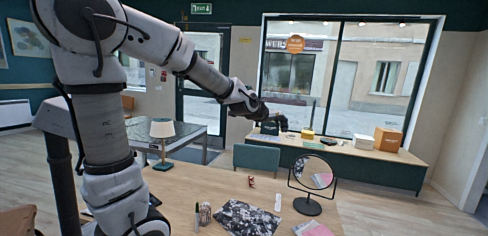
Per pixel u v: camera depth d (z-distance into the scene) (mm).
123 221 368
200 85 464
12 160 2724
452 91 2708
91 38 274
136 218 387
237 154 1710
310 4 2897
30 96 3841
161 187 1110
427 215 2262
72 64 273
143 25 326
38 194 2089
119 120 344
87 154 334
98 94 305
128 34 314
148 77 3810
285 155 2921
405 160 2595
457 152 2585
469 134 2444
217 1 3204
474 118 2405
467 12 2500
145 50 336
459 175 2506
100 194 335
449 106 2752
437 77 2716
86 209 890
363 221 2079
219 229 846
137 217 388
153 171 1273
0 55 3390
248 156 1700
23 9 3588
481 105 2336
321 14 2913
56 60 268
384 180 2661
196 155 3351
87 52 279
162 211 925
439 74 2703
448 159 2717
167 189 1096
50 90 4135
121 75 317
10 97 3577
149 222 405
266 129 3214
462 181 2451
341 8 2815
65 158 532
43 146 3233
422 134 2903
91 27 266
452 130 2717
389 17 2750
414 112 2955
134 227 372
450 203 2541
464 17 2517
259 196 1100
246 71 3330
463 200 2388
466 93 2571
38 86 3923
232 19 3207
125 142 362
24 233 1100
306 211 986
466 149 2457
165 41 354
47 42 3979
